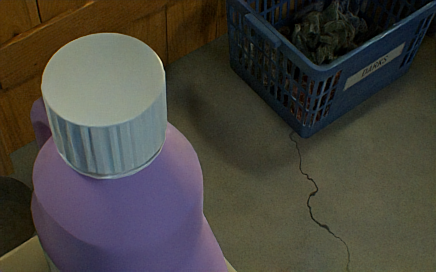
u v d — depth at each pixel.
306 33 1.856
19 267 0.644
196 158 0.479
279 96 1.904
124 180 0.428
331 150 1.838
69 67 0.404
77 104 0.389
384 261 1.663
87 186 0.430
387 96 1.942
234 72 1.975
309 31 1.853
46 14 1.556
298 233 1.701
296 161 1.816
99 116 0.385
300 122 1.808
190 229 0.480
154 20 1.806
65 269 0.525
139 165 0.420
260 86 1.886
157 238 0.452
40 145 0.532
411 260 1.666
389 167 1.812
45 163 0.455
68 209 0.443
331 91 1.854
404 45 1.816
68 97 0.392
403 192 1.771
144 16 1.771
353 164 1.815
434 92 1.955
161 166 0.441
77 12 1.587
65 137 0.402
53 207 0.451
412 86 1.965
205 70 1.977
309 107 1.733
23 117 1.736
